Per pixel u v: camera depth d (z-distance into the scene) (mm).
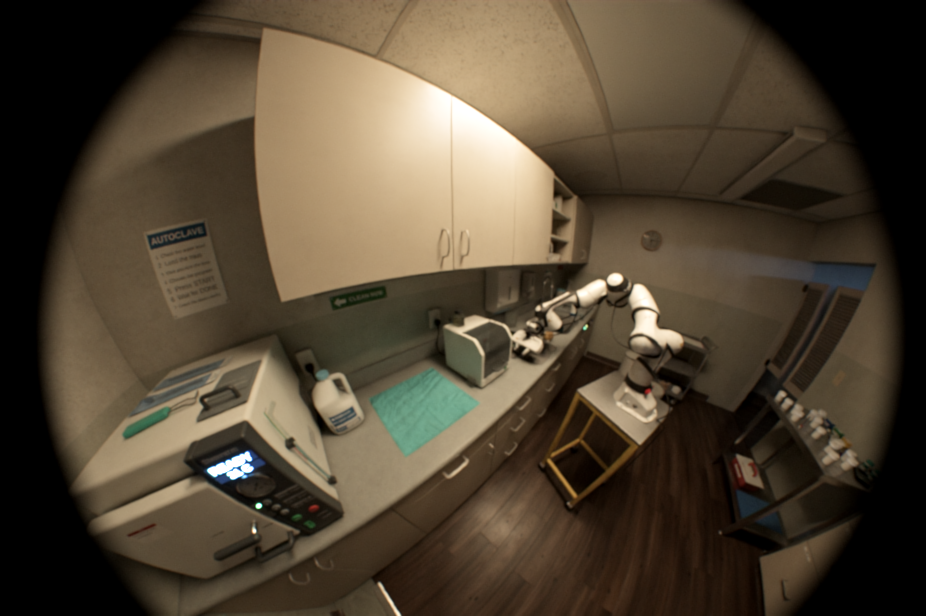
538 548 696
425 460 530
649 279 1738
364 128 290
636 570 443
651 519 671
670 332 531
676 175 846
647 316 586
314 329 632
